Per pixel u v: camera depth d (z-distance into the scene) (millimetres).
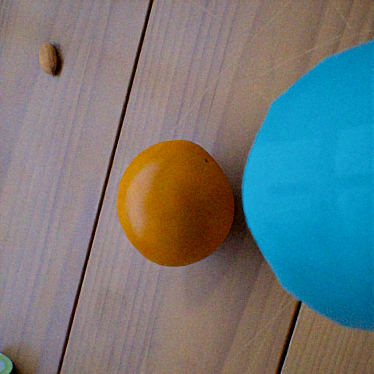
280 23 332
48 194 422
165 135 371
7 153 445
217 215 299
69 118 413
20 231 436
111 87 395
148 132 378
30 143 433
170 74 370
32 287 428
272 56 334
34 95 432
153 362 371
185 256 302
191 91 362
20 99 439
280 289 328
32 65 434
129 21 388
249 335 337
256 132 338
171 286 365
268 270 332
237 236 343
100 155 398
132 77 387
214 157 352
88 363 398
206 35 357
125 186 304
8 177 444
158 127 374
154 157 303
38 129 429
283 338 326
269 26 336
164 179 293
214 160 321
